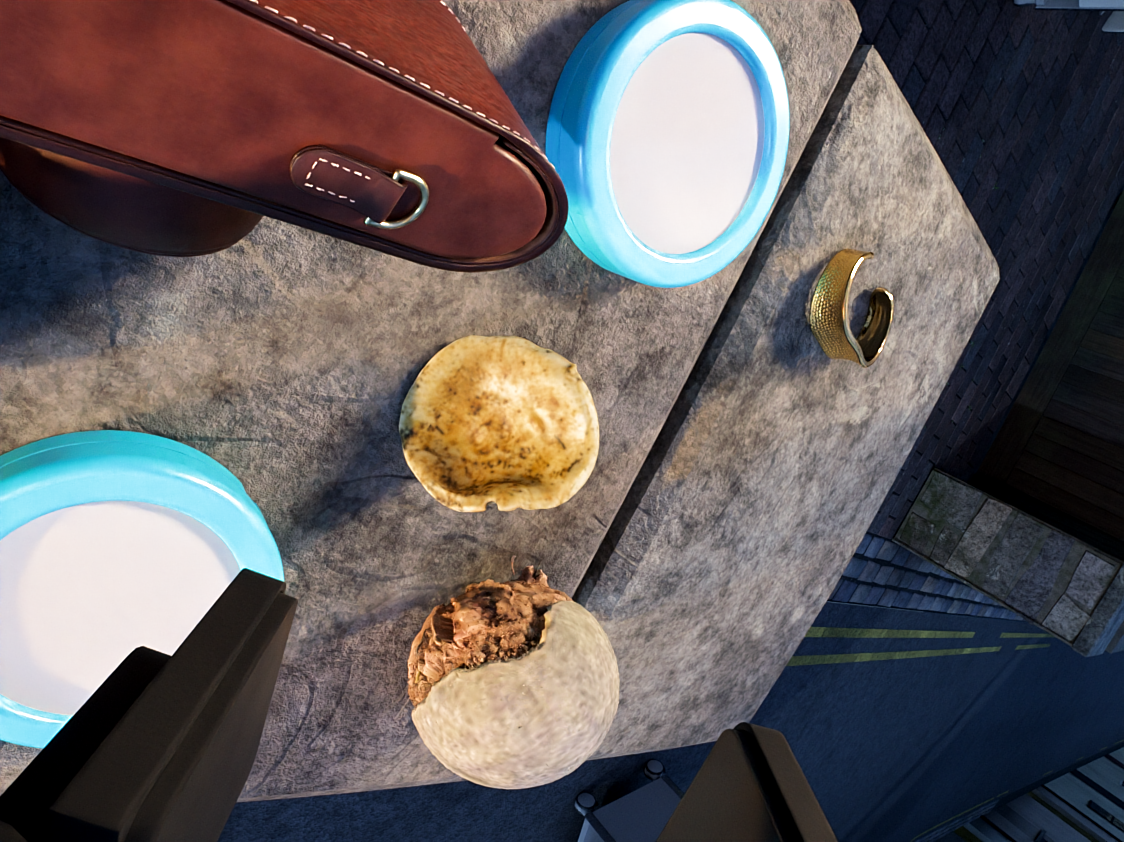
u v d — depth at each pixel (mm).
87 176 106
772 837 69
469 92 123
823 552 461
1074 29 2238
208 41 89
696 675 430
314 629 242
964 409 3004
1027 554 2693
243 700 63
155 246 121
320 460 216
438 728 225
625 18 194
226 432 194
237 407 193
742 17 210
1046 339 3422
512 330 238
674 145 222
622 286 258
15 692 170
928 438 2878
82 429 170
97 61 85
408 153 117
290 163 109
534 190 134
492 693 217
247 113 100
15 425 160
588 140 199
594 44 197
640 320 271
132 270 162
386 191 118
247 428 198
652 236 234
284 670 241
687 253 245
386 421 225
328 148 110
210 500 178
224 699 58
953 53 1863
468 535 267
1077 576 2536
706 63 215
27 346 154
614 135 208
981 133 2138
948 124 1996
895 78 1756
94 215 112
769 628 461
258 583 75
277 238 179
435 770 317
